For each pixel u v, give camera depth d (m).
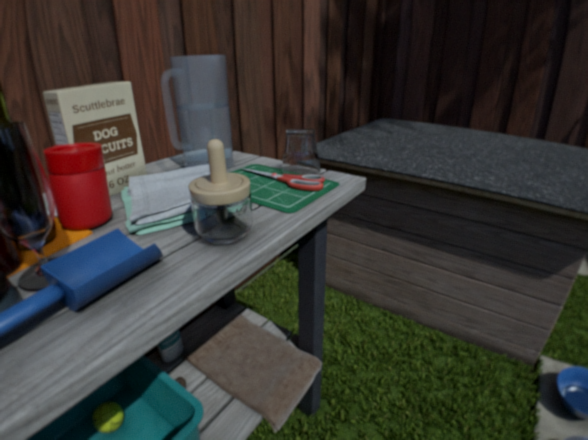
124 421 0.678
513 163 1.198
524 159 1.253
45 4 0.655
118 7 0.802
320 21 1.608
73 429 0.646
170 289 0.364
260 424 0.964
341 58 1.871
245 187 0.423
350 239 1.385
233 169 0.748
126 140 0.611
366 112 2.310
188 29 1.000
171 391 0.604
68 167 0.432
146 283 0.373
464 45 1.924
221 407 0.731
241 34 1.189
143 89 0.934
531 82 1.795
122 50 0.848
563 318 1.339
